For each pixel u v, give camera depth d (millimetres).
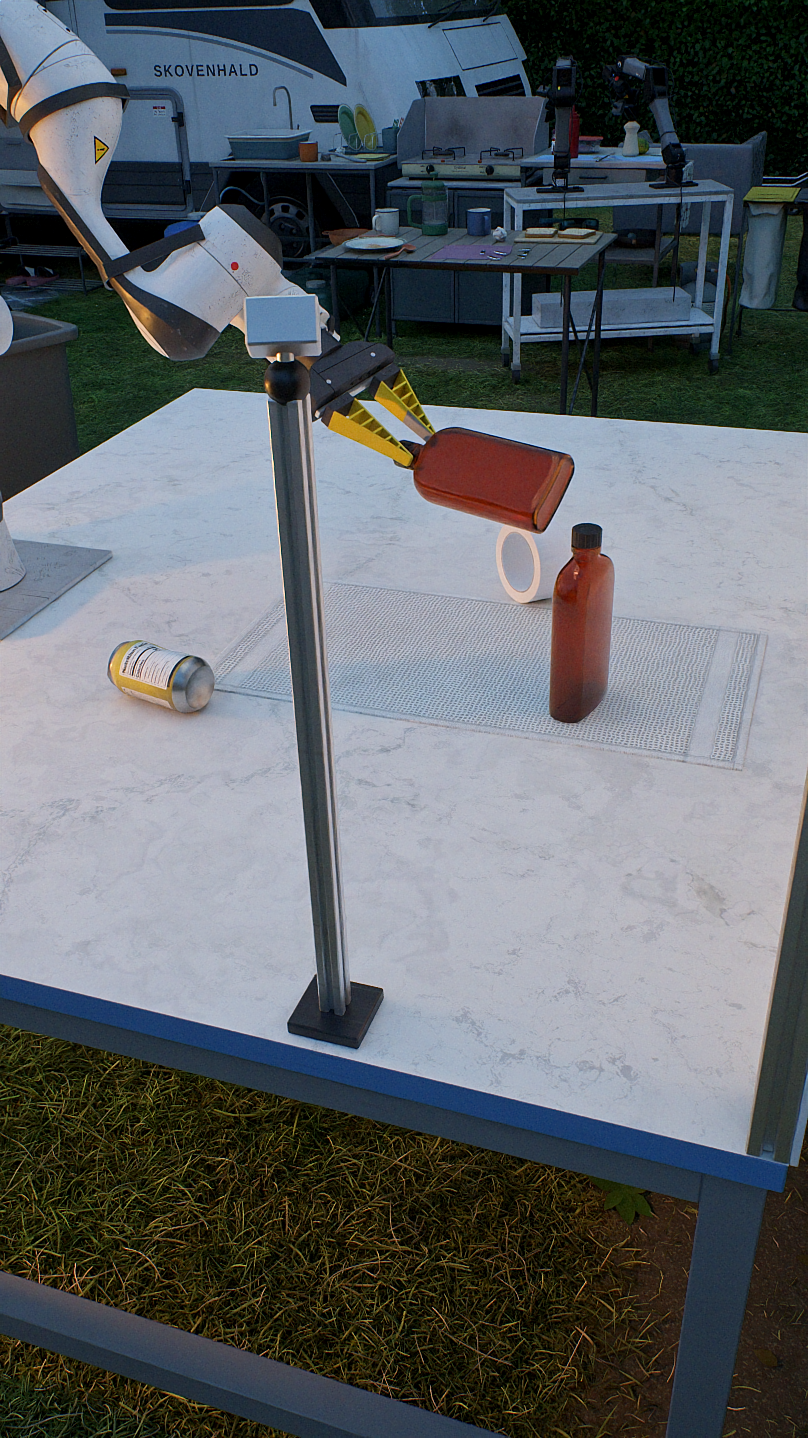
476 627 1558
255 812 1228
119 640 1562
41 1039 2021
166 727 1374
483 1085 916
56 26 1297
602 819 1201
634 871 1129
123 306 6614
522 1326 1566
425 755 1309
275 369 712
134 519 1919
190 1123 1838
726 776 1258
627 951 1037
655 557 1736
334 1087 980
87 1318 1353
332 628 1567
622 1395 1484
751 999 984
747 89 8863
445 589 1665
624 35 9028
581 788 1247
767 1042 799
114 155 6669
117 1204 1741
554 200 4826
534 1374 1511
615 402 4914
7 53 1276
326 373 1414
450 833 1188
